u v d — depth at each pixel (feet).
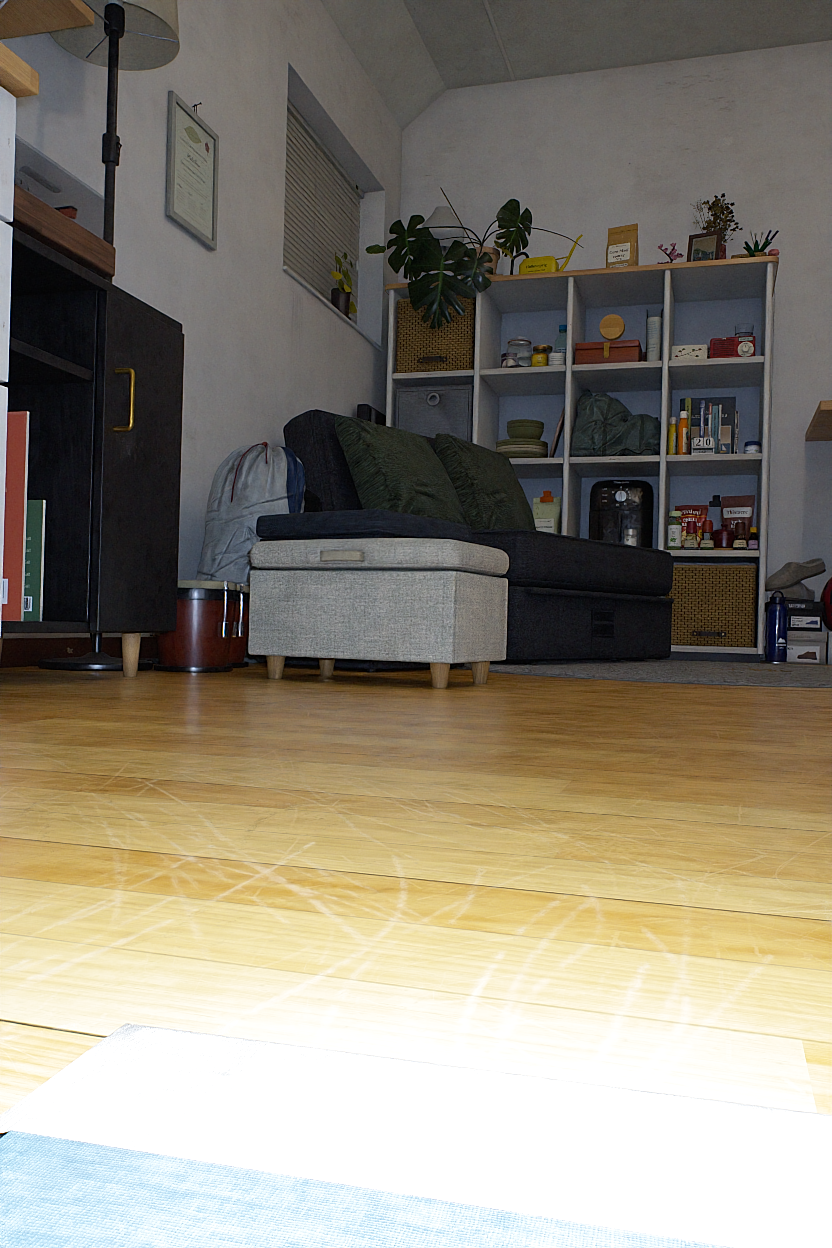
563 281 12.902
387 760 2.710
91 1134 0.687
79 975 1.035
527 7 12.652
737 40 13.239
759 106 13.420
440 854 1.621
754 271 12.363
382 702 4.671
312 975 1.053
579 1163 0.666
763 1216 0.611
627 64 13.870
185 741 3.008
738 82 13.500
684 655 12.398
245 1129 0.699
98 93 7.658
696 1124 0.723
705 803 2.167
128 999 0.974
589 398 12.898
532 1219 0.602
